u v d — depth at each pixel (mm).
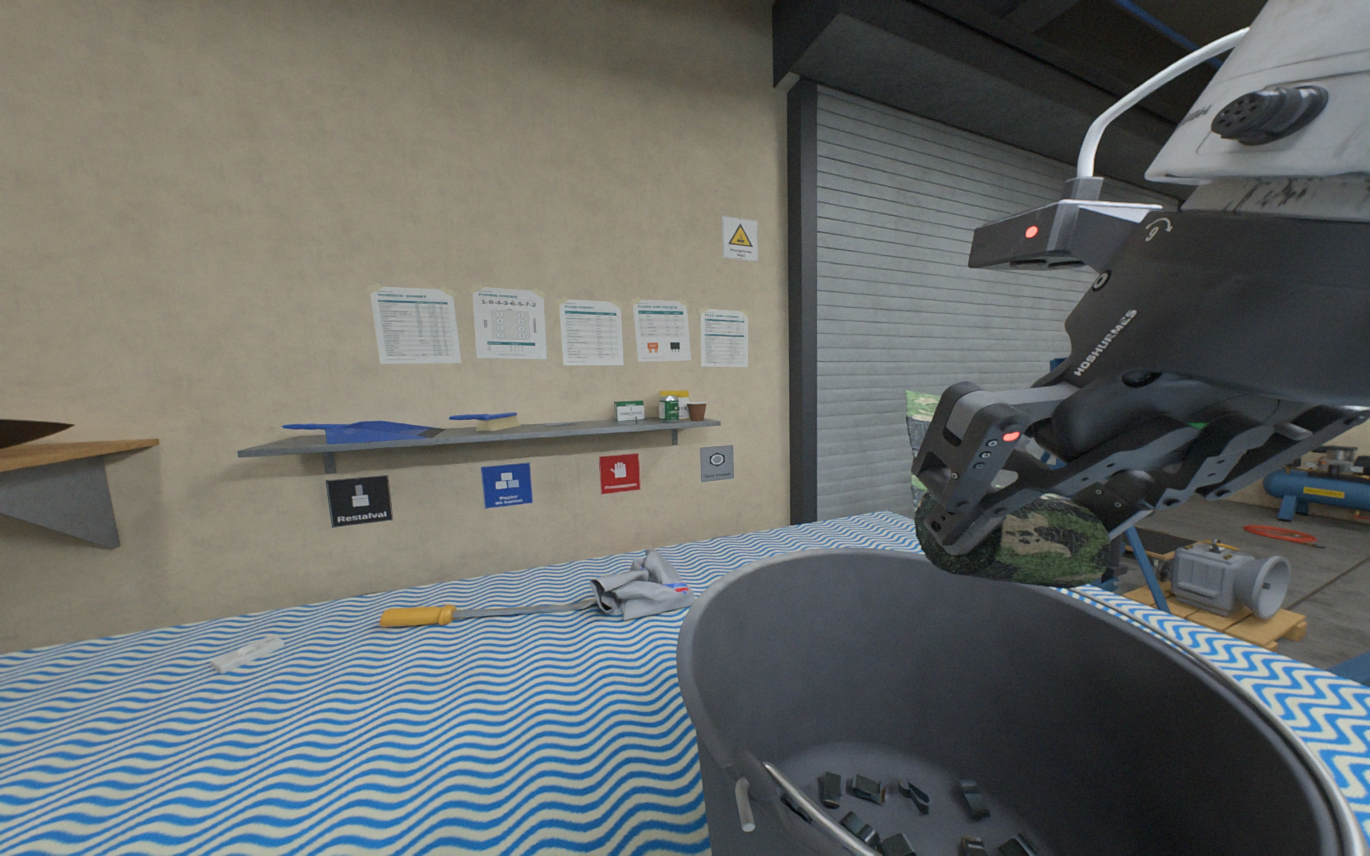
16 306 969
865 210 1810
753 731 361
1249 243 91
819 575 394
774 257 1746
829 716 399
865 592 396
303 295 1167
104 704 491
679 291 1596
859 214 1793
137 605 1093
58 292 992
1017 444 128
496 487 1405
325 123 1152
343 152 1172
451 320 1311
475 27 1266
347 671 540
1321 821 153
